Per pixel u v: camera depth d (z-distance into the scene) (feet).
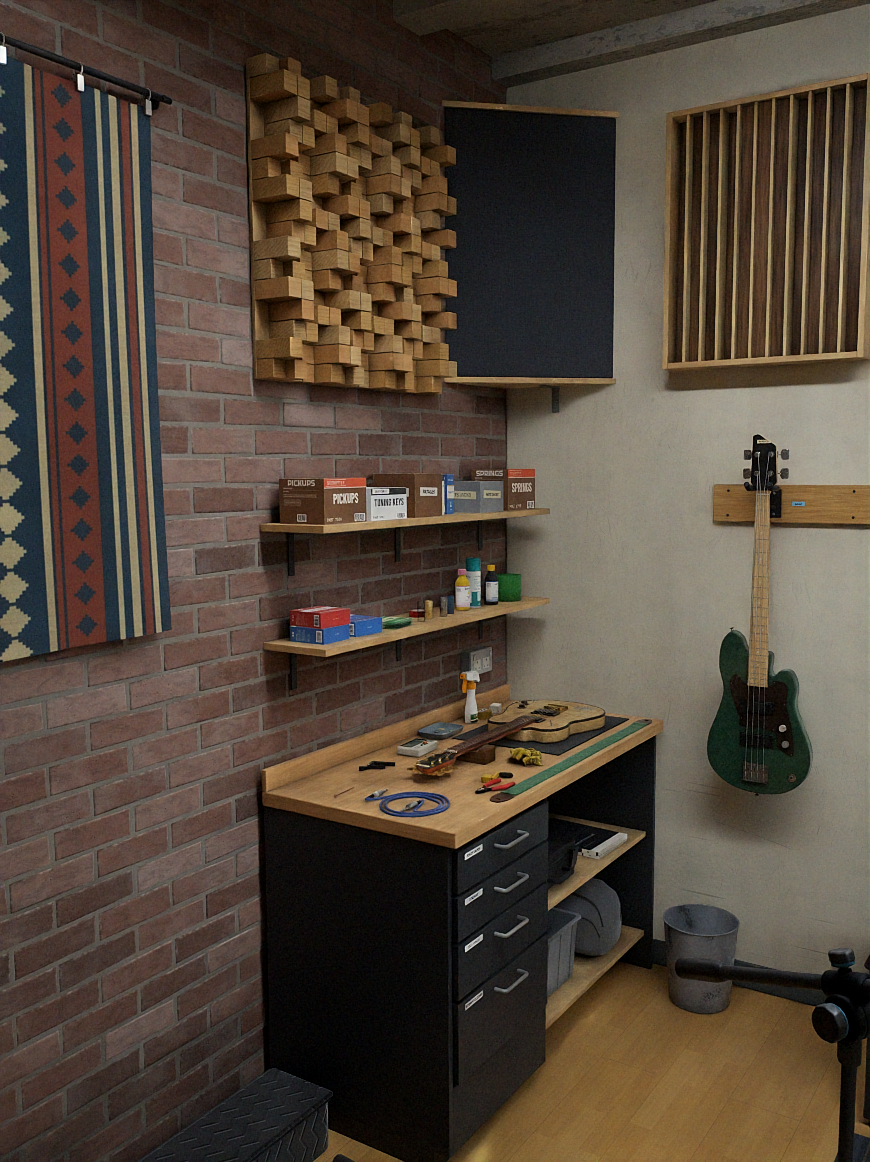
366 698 10.687
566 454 12.351
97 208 7.437
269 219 8.985
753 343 10.727
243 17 8.729
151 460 7.974
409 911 8.549
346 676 10.382
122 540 7.754
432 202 10.553
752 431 11.137
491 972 8.880
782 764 10.820
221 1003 9.152
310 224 9.160
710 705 11.683
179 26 8.160
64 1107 7.821
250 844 9.360
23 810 7.383
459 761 10.233
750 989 11.709
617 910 11.850
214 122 8.511
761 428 11.083
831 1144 9.026
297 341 8.855
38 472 7.201
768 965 11.606
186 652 8.576
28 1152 7.566
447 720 11.748
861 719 10.812
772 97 10.358
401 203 10.175
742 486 11.179
